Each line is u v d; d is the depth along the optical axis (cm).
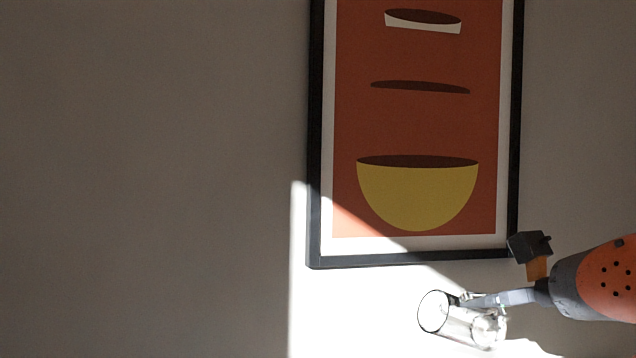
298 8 127.8
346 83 131.0
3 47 108.3
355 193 132.7
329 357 133.2
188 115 120.4
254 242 126.2
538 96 151.0
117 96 115.5
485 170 144.6
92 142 114.2
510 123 146.5
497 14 144.3
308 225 128.4
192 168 121.1
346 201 132.0
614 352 163.1
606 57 158.4
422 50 137.4
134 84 116.5
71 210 113.3
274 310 128.3
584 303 96.4
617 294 91.2
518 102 145.9
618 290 91.1
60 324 113.3
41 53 110.5
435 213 140.1
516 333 151.2
